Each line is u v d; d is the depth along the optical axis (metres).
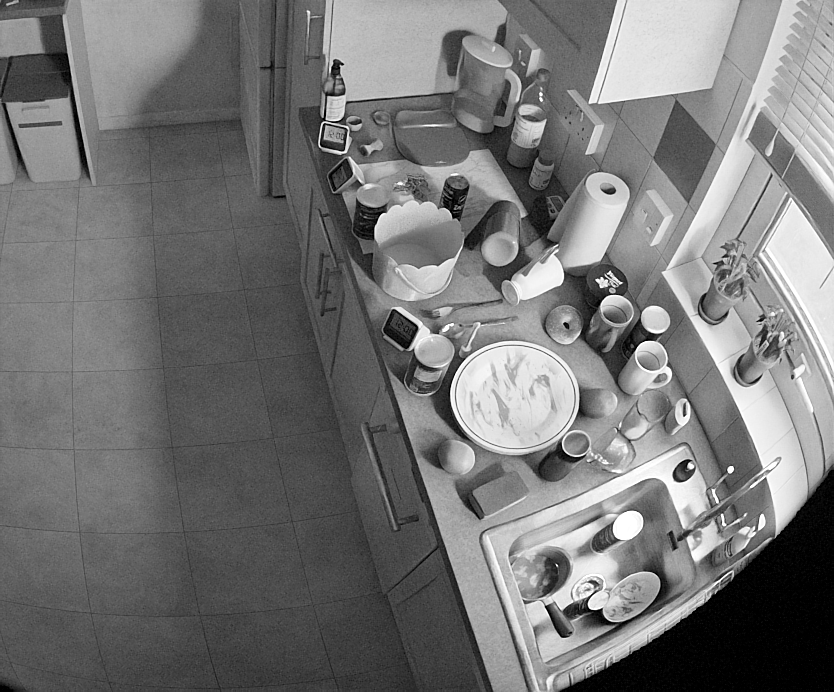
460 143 1.761
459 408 1.063
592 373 1.133
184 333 2.262
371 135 1.795
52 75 2.761
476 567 0.795
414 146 1.748
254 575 1.464
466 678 0.705
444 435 1.046
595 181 1.304
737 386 0.891
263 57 2.452
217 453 1.850
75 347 2.164
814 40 0.787
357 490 1.594
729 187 1.076
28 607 1.219
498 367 1.150
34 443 1.796
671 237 1.172
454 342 1.230
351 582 1.442
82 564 1.425
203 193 2.894
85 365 2.102
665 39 0.950
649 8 0.908
